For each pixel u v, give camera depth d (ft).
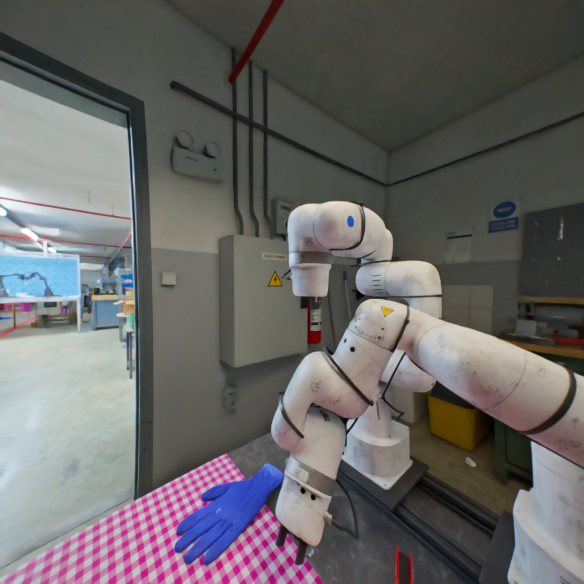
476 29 5.027
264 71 5.662
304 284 1.379
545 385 0.820
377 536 1.552
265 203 5.784
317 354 1.318
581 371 4.293
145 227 4.347
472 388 0.875
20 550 3.988
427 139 7.985
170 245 4.615
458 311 7.371
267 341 5.200
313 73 5.738
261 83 5.692
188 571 1.379
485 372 0.851
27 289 20.422
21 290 20.237
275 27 4.809
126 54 4.166
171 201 4.601
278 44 5.106
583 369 4.277
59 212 17.276
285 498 1.221
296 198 6.462
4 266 19.697
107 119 4.478
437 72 5.842
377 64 5.566
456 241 7.381
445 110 7.031
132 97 4.200
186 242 4.789
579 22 5.161
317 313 6.370
